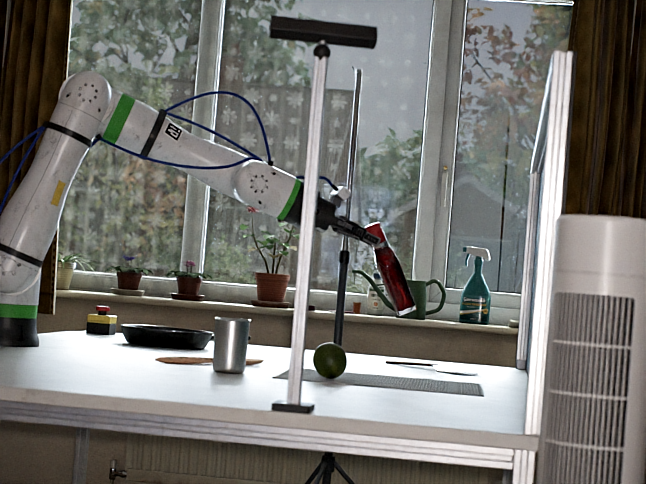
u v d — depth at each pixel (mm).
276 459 4810
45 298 4799
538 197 3899
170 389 2357
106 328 3934
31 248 2962
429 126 4984
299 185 3153
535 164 3619
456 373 3446
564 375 1917
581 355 1882
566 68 2082
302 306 2153
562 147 2079
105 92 3012
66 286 4952
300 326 2153
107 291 5083
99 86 3000
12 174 4801
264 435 2141
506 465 2083
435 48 4991
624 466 1874
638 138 4582
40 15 4806
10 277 2949
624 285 1874
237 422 2130
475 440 2081
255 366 3109
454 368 3655
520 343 3891
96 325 3938
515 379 3395
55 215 2994
